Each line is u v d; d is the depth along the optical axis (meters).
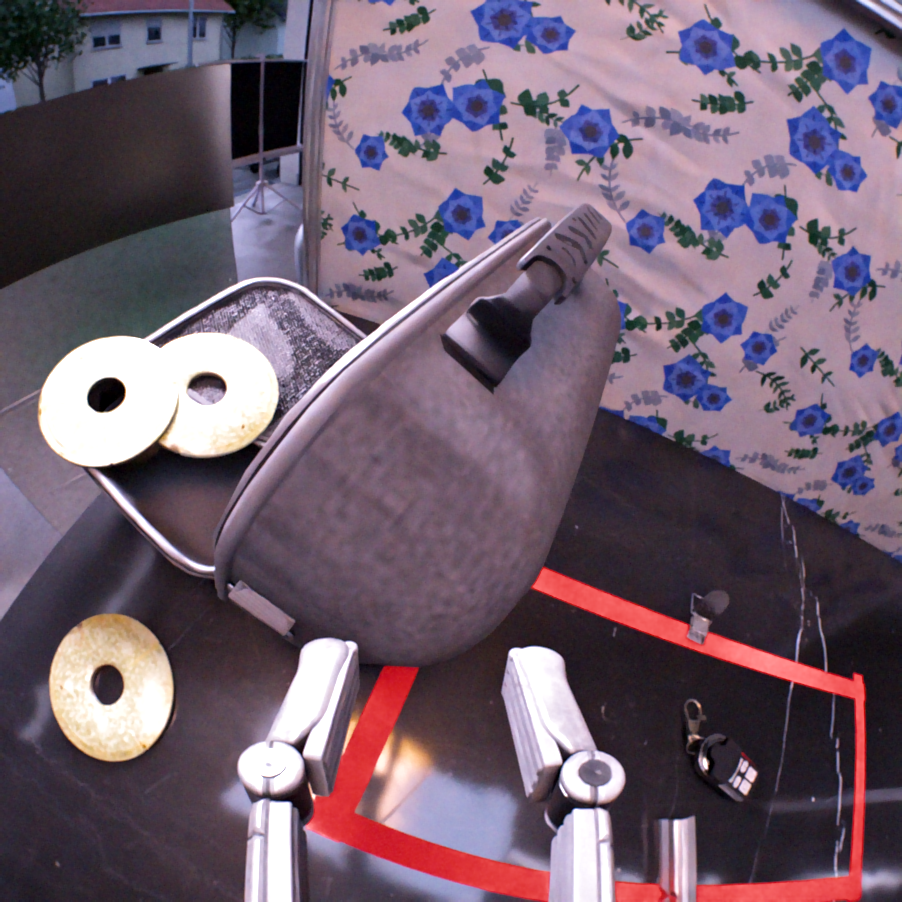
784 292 0.346
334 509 0.103
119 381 0.283
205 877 0.161
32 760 0.168
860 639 0.354
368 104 0.380
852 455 0.416
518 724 0.076
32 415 0.602
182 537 0.315
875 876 0.134
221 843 0.184
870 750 0.244
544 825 0.230
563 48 0.274
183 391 0.311
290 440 0.099
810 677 0.320
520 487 0.121
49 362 0.577
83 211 0.443
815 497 0.491
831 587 0.410
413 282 0.540
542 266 0.110
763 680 0.320
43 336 0.539
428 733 0.274
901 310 0.269
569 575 0.385
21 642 0.228
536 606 0.359
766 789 0.237
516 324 0.120
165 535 0.300
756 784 0.242
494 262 0.165
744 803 0.230
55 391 0.247
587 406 0.165
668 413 0.523
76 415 0.250
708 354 0.442
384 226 0.494
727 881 0.177
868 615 0.381
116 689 0.238
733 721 0.290
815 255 0.300
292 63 1.953
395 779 0.246
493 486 0.116
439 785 0.247
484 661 0.319
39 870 0.111
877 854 0.151
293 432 0.099
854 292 0.296
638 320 0.456
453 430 0.116
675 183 0.330
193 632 0.289
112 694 0.234
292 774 0.053
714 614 0.354
